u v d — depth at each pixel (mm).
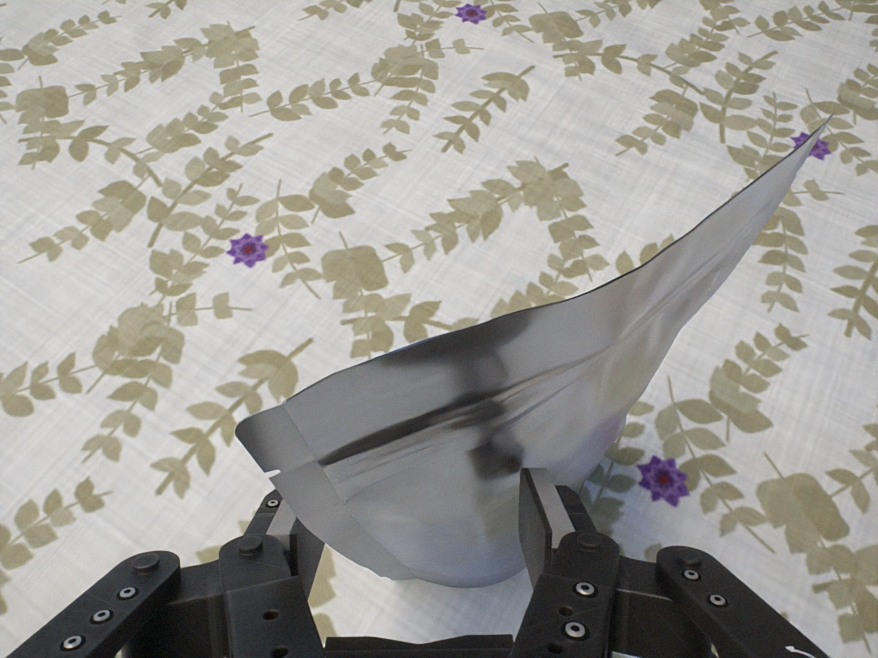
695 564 119
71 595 291
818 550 304
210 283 376
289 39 486
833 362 353
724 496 316
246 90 458
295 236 393
